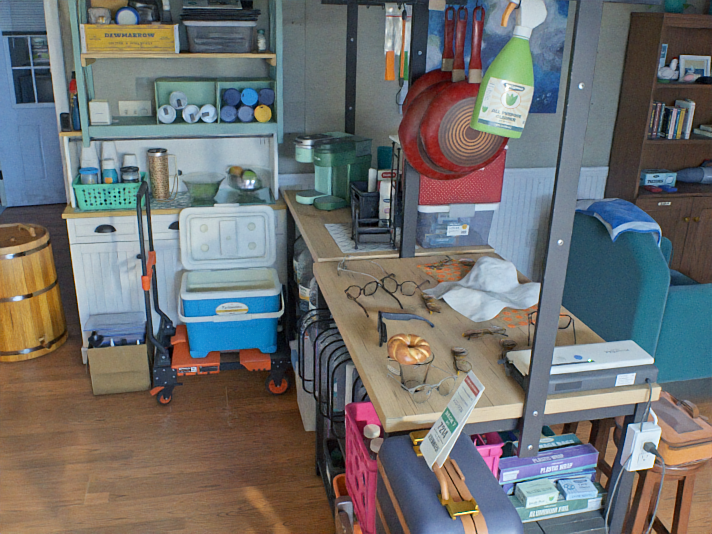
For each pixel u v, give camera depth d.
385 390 1.585
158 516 2.422
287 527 2.391
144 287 2.920
